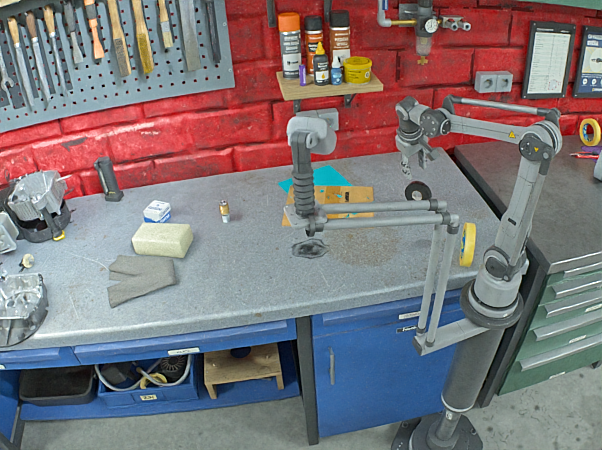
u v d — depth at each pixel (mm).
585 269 1242
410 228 1354
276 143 1648
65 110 1392
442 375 1508
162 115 1504
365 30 1434
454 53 1527
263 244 1334
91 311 1151
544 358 1544
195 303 1164
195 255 1310
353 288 1178
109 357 1186
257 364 1750
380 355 1362
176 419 1844
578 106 1736
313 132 685
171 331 1131
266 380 1836
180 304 1162
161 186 1613
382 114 1637
